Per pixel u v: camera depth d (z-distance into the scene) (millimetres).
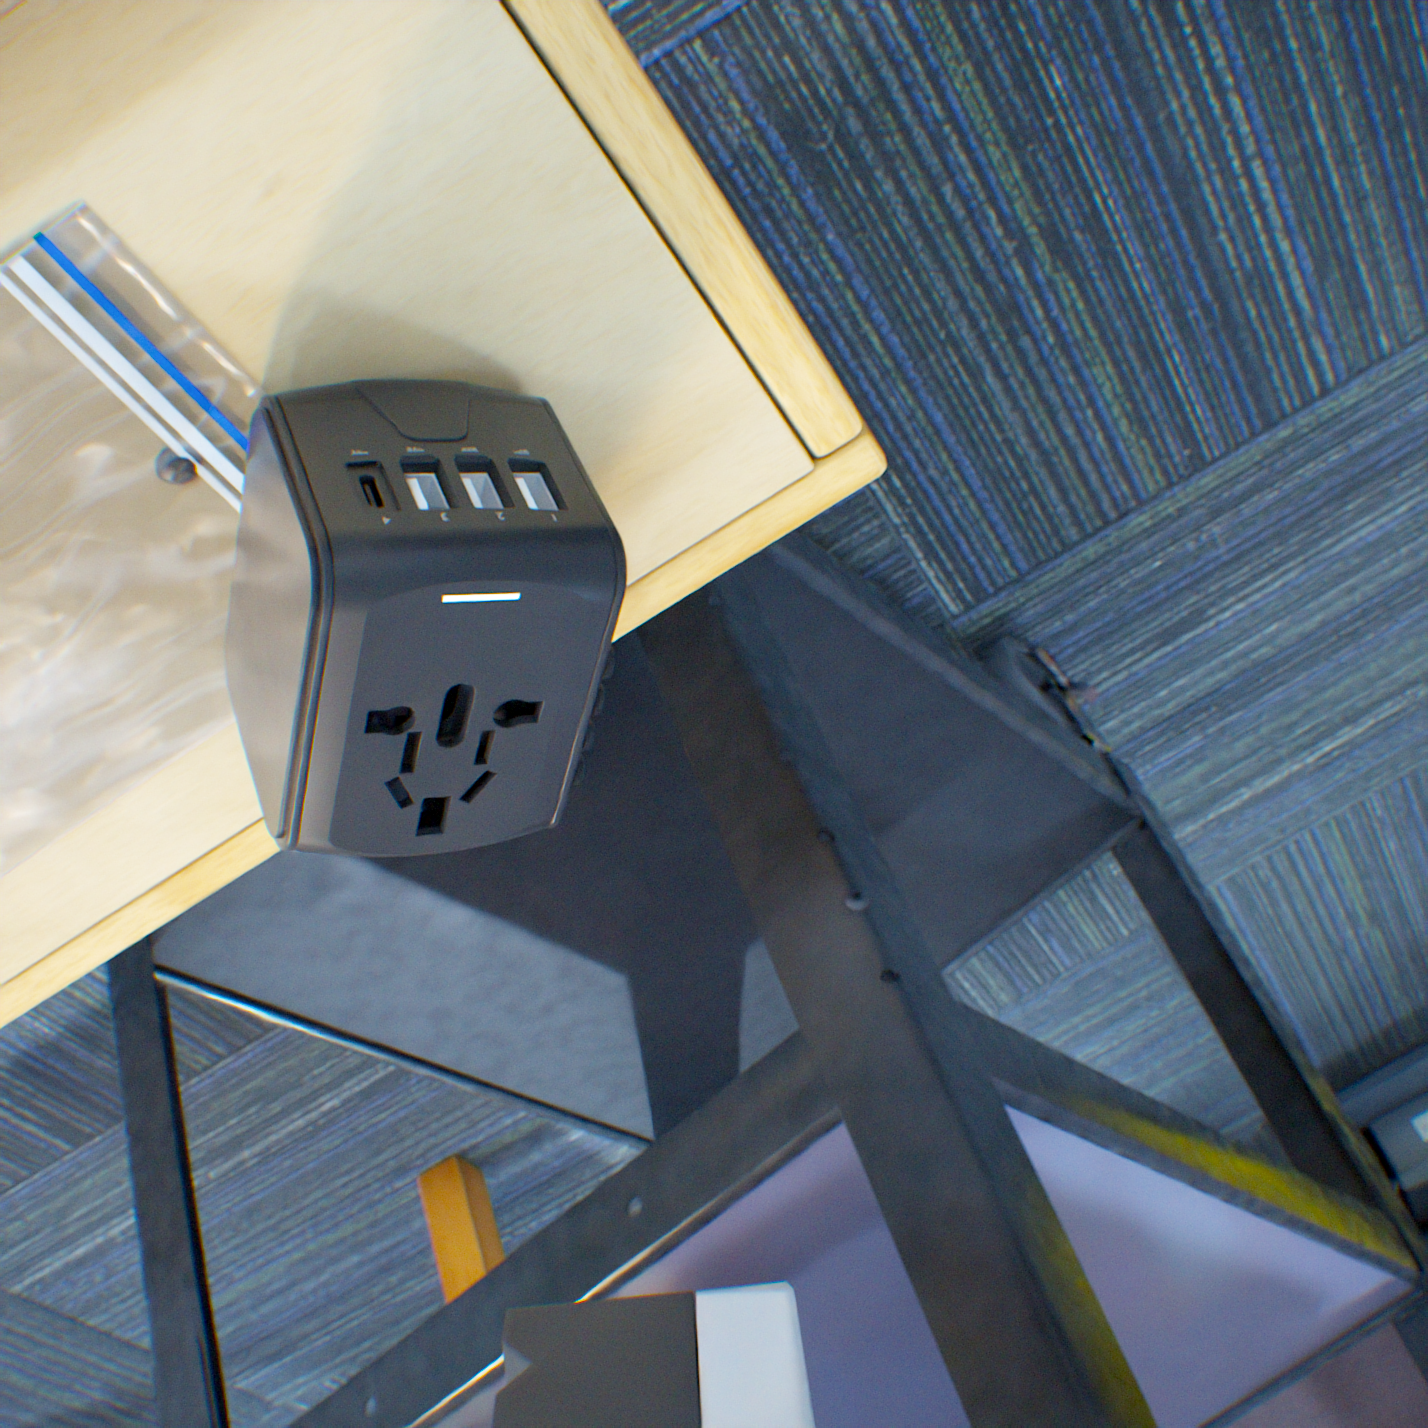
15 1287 1962
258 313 298
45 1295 1989
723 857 1494
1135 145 1365
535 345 319
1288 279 1501
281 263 293
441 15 273
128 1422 2232
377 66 275
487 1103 1975
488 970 1505
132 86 266
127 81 265
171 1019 1731
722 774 1010
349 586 275
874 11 1228
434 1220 1984
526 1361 89
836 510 1534
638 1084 1683
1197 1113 2480
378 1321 2229
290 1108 1881
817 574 1299
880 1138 850
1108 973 2162
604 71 287
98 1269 1983
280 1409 2315
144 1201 1215
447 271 304
